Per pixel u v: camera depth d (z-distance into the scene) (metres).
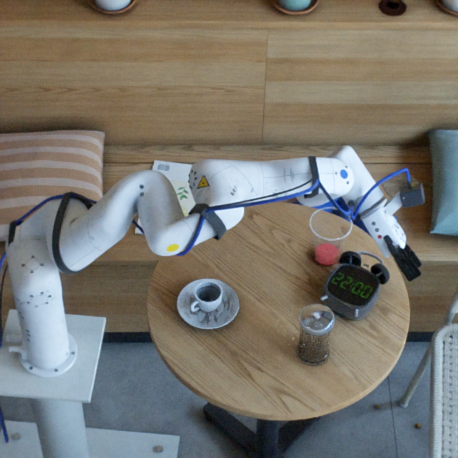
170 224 2.230
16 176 3.160
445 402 2.885
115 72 3.219
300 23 3.083
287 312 2.671
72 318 2.643
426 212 3.291
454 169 3.236
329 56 3.188
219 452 3.278
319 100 3.312
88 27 3.081
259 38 3.135
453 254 3.196
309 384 2.549
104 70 3.212
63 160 3.210
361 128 3.400
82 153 3.247
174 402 3.378
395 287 2.724
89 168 3.225
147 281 3.251
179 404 3.375
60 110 3.325
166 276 2.730
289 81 3.255
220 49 3.162
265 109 3.336
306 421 3.294
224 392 2.532
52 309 2.395
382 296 2.706
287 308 2.679
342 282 2.662
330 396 2.531
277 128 3.394
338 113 3.353
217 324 2.627
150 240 2.243
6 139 3.270
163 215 2.246
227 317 2.642
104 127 3.379
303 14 3.100
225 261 2.762
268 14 3.097
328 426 3.339
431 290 3.305
